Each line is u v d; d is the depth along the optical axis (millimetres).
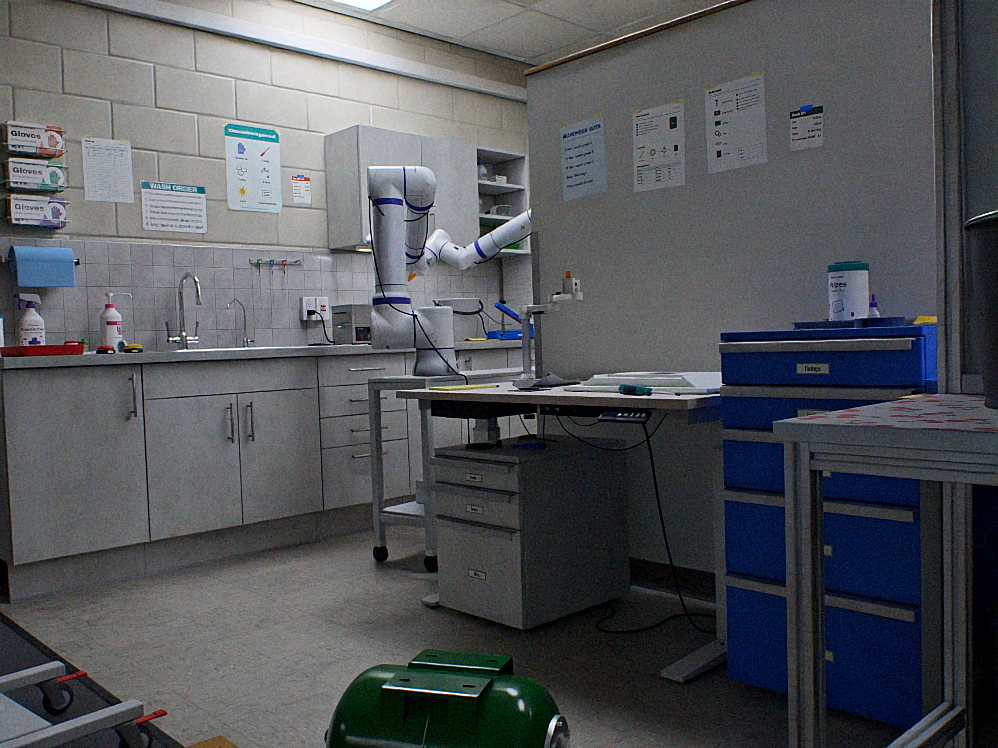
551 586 2754
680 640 2601
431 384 3455
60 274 3683
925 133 2388
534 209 3466
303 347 3928
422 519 3490
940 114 1552
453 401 2822
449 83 5266
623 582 2999
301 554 3848
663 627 2723
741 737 1959
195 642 2725
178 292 4095
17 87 3685
